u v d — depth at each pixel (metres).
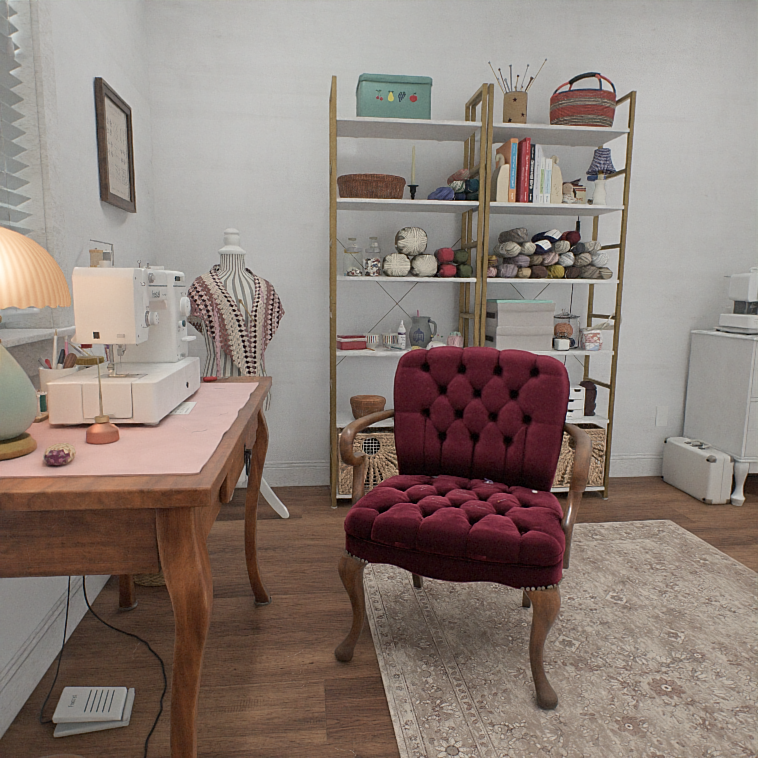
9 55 1.478
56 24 1.729
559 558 1.444
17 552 0.869
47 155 1.621
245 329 2.453
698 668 1.626
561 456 2.894
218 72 2.778
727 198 3.151
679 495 3.016
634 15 2.954
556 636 1.770
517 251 2.720
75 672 1.593
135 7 2.542
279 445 3.076
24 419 0.962
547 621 1.435
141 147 2.619
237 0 2.741
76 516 0.868
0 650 1.389
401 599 1.972
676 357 3.253
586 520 2.678
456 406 1.890
